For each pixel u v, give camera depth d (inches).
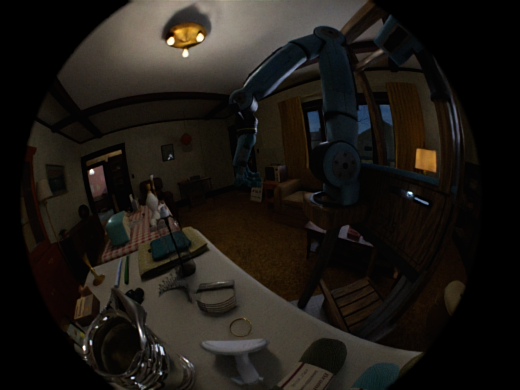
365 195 12.29
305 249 61.33
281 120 106.14
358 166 10.70
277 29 29.08
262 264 56.39
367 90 13.99
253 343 7.32
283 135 110.21
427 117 24.69
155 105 81.73
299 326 8.98
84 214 57.67
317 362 3.88
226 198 162.64
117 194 140.56
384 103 47.36
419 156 31.66
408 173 6.40
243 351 5.14
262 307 11.83
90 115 38.11
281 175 98.33
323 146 11.81
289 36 33.24
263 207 121.09
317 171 12.86
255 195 138.93
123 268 16.79
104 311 3.43
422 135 31.36
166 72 47.56
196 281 15.93
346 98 9.27
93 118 46.62
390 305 6.55
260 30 30.16
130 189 110.88
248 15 20.62
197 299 12.14
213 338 8.48
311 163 14.23
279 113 109.04
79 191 60.99
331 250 22.62
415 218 5.63
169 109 99.67
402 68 21.52
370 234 11.13
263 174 147.91
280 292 41.29
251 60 54.83
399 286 6.35
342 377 2.77
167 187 139.42
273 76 11.18
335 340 5.09
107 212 183.22
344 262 40.88
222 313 11.34
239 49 43.67
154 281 15.23
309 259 54.27
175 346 6.95
